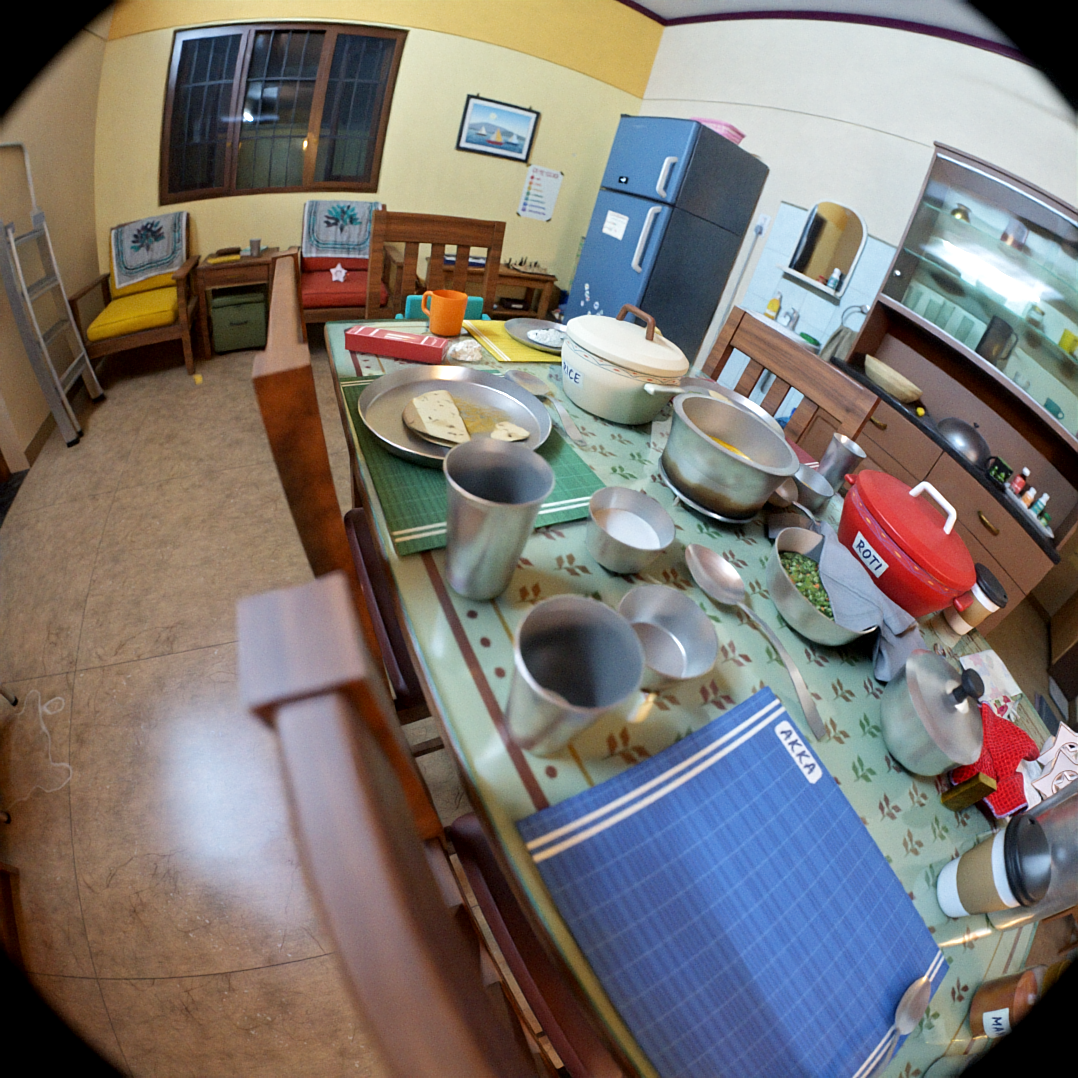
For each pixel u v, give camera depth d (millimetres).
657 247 1996
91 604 887
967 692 269
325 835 80
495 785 263
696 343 2625
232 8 878
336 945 63
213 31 952
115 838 533
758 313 2116
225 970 449
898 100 1013
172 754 732
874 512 486
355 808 86
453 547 331
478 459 342
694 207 1883
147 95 1016
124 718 732
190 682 872
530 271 2940
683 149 1624
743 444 589
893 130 1130
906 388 1377
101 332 1384
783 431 814
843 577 446
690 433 477
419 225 1080
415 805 235
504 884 421
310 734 97
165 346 2054
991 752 321
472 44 1716
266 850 673
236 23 988
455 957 86
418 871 102
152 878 517
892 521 463
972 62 554
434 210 2548
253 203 1925
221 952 474
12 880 296
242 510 1321
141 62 823
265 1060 331
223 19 909
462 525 308
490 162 2437
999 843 178
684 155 1637
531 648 276
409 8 1367
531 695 224
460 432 519
